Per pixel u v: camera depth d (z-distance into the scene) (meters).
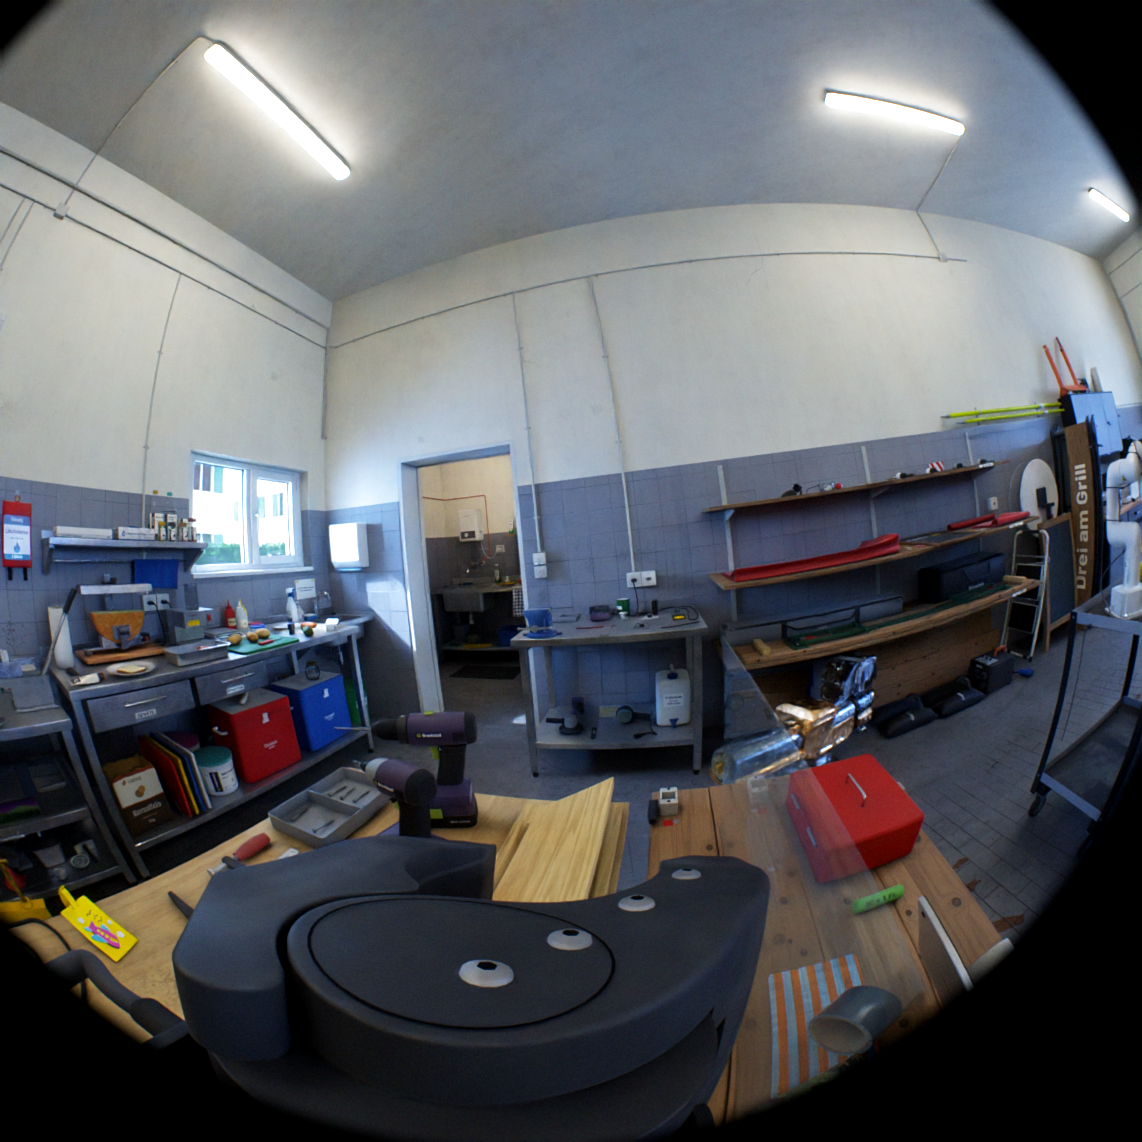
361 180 2.126
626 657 2.447
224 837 1.122
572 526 2.639
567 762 2.097
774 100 1.434
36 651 0.896
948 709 1.240
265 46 0.941
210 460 2.272
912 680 1.671
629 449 2.590
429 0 0.939
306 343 3.163
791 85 1.277
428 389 3.065
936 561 1.849
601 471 2.629
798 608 2.157
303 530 3.056
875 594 1.991
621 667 2.448
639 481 2.545
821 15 0.699
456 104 1.650
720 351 2.468
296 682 2.070
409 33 1.122
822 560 1.744
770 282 2.389
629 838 1.309
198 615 1.644
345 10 0.890
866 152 1.589
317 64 1.172
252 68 1.043
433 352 3.091
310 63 1.151
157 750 1.086
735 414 2.409
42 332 1.024
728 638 2.088
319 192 2.136
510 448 2.823
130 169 1.268
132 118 0.935
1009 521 1.304
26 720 0.519
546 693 2.566
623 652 2.457
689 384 2.513
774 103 1.458
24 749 0.623
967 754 0.872
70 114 0.600
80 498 1.304
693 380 2.508
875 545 1.636
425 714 0.678
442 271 3.166
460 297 3.080
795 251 2.337
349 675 3.029
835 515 2.142
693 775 1.715
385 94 1.493
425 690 2.887
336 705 2.165
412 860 0.061
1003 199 1.240
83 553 1.286
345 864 0.050
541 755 2.220
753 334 2.408
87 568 1.295
